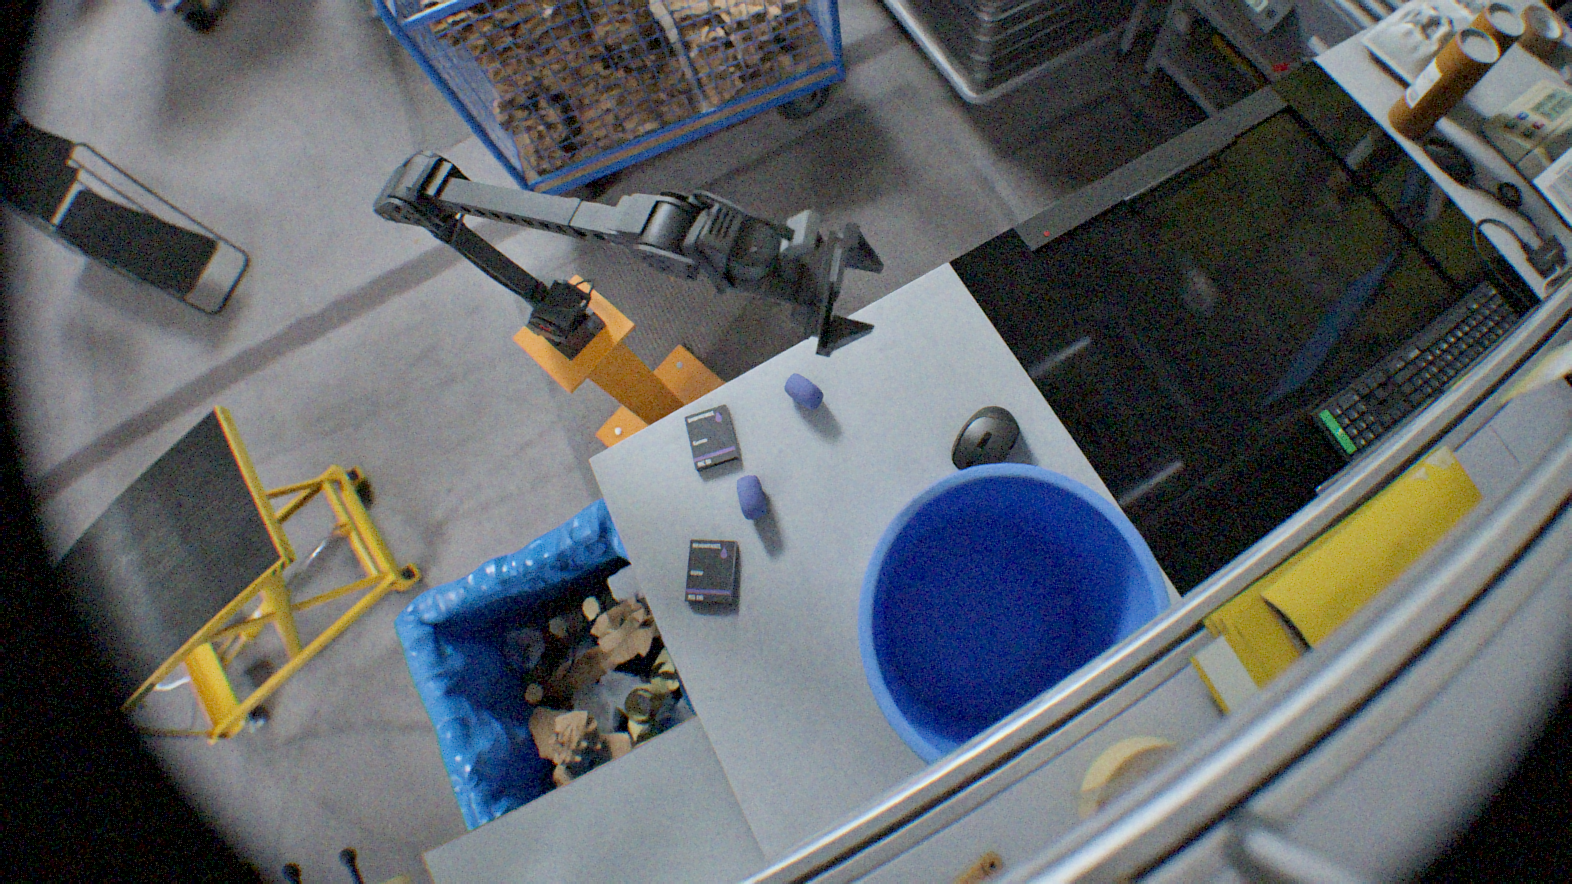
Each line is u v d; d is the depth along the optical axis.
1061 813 0.518
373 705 1.868
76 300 2.518
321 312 2.412
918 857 0.512
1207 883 0.258
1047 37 2.269
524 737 1.335
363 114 2.783
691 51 2.035
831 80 2.371
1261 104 1.325
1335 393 1.088
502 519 2.079
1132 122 2.512
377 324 2.378
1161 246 1.228
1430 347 1.087
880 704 0.672
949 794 0.540
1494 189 1.217
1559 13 1.654
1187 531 1.021
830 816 0.898
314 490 2.029
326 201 2.614
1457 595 0.293
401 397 2.260
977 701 0.945
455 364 2.298
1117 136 2.487
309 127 2.779
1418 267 1.178
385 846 1.704
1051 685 0.946
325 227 2.563
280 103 2.852
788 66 2.254
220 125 2.833
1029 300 1.189
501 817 0.920
